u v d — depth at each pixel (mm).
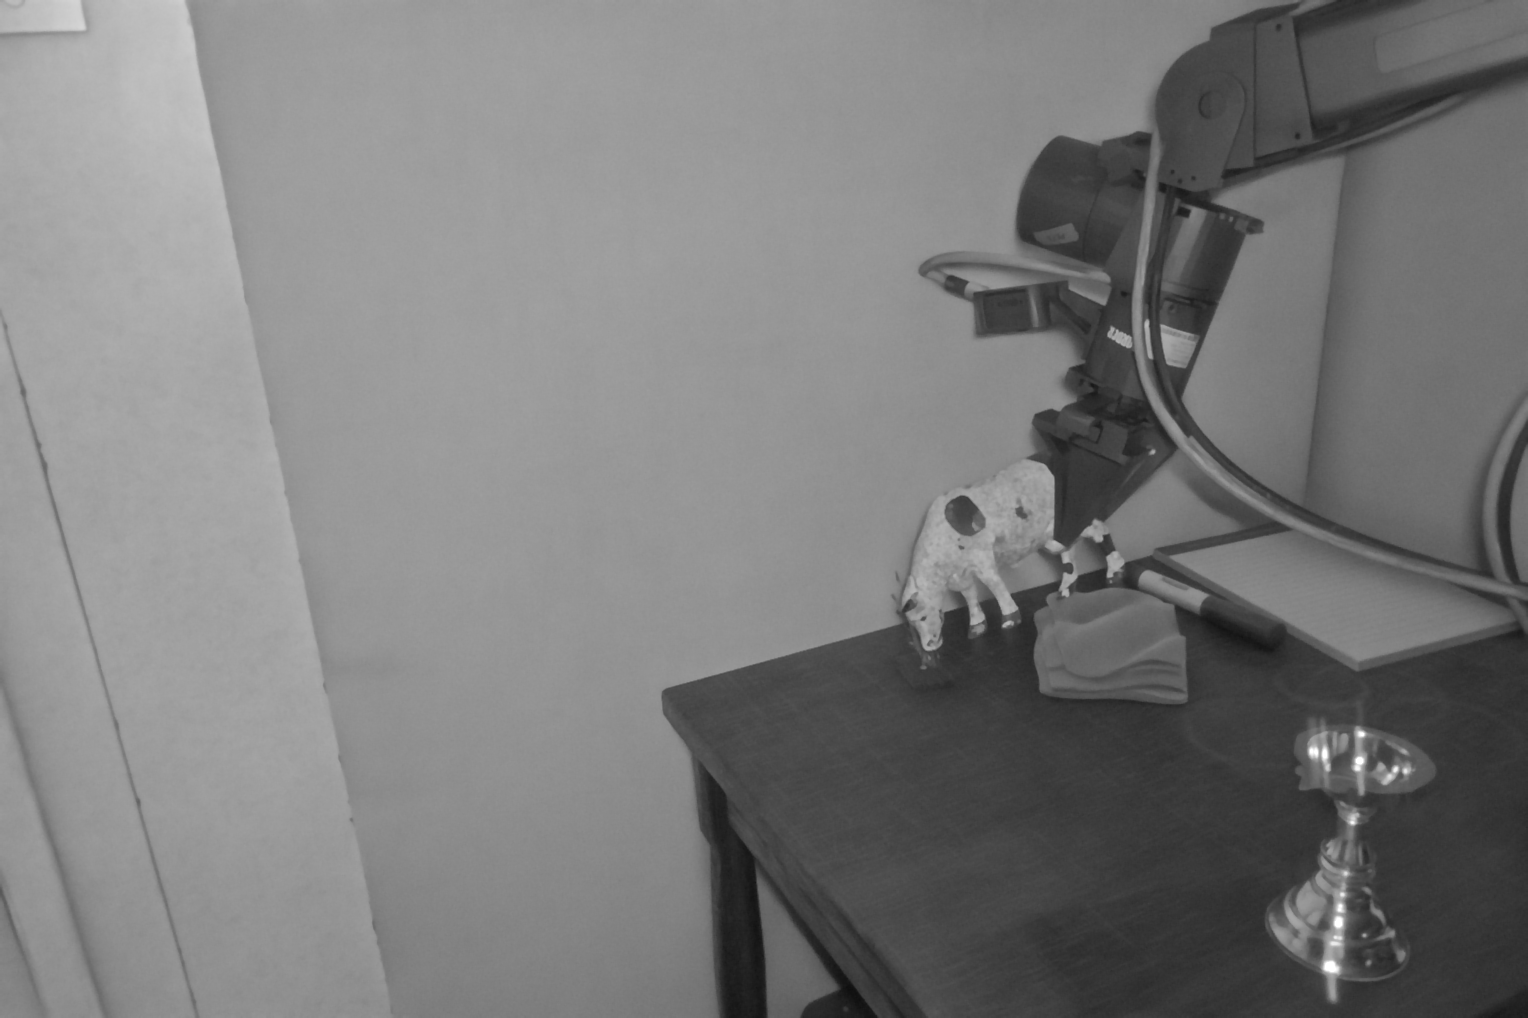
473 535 707
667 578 775
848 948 626
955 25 748
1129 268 613
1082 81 804
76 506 471
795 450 790
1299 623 803
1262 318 948
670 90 680
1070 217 633
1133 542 959
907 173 765
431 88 623
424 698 724
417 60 616
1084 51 797
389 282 643
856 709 739
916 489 844
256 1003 570
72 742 497
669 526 764
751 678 783
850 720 727
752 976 824
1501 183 827
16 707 483
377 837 738
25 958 507
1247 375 960
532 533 723
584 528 738
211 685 516
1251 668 764
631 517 750
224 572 504
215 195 460
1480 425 876
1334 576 871
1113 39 805
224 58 577
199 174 456
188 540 494
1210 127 571
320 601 678
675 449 750
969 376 836
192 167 454
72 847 510
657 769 817
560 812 792
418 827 749
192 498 490
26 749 490
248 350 482
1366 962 505
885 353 798
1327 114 549
